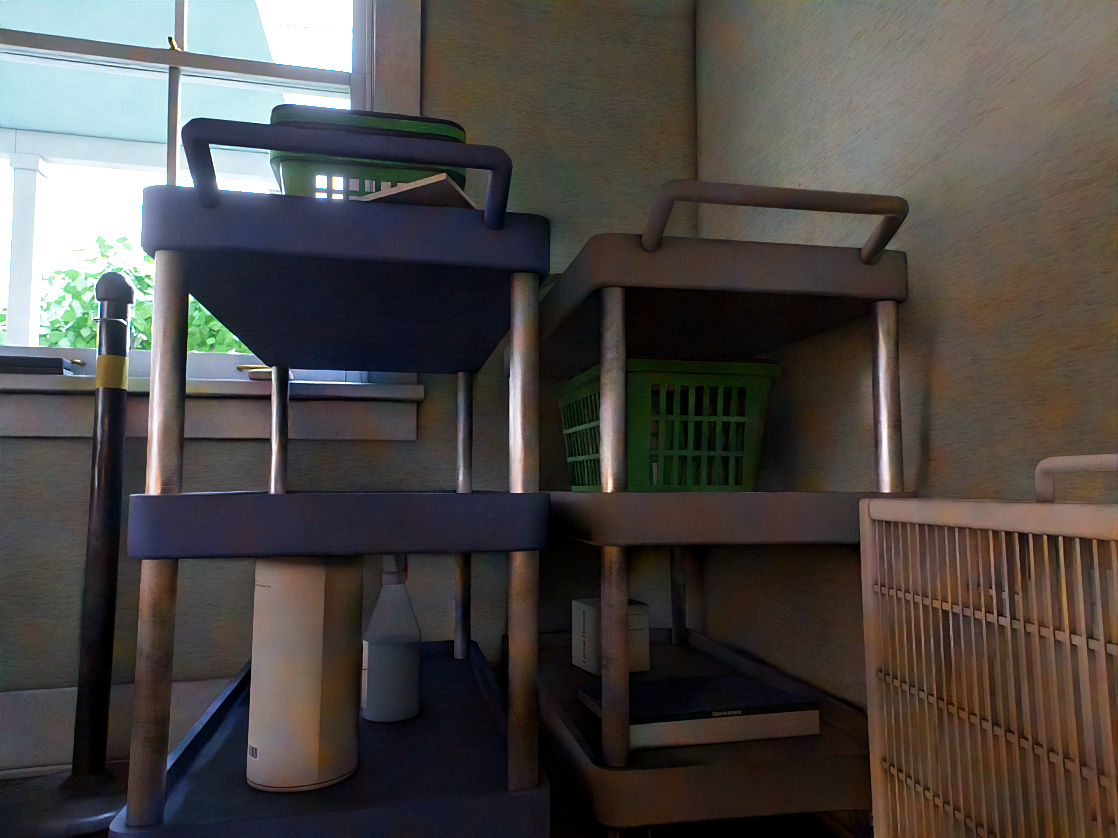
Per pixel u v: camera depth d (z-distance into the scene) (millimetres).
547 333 1270
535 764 864
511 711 867
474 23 1890
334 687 958
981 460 1009
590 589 1834
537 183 1889
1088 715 524
